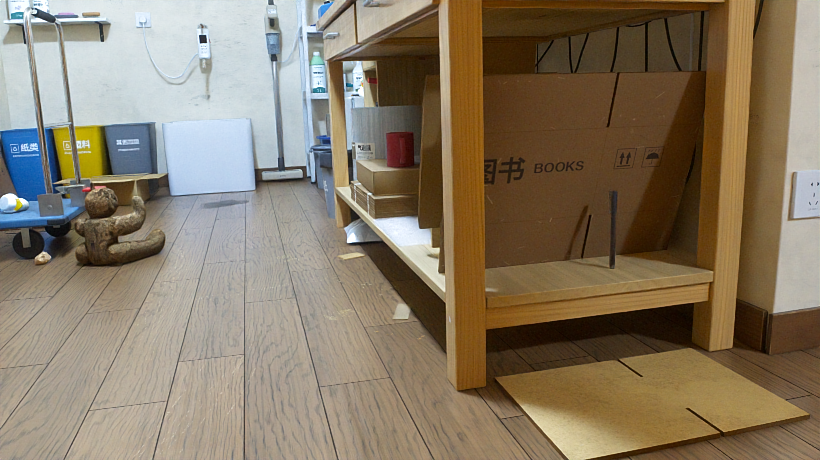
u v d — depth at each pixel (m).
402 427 0.973
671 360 1.156
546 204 1.206
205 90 3.899
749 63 1.107
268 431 0.972
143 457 0.907
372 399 1.067
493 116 1.091
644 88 1.136
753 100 1.179
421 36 1.671
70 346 1.343
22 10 3.482
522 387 1.074
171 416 1.027
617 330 1.334
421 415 1.008
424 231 1.607
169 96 3.855
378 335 1.355
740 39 1.094
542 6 1.053
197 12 3.806
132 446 0.937
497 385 1.102
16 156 3.429
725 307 1.192
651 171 1.229
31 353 1.308
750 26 1.094
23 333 1.428
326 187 2.677
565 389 1.060
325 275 1.832
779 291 1.166
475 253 1.046
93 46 3.701
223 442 0.944
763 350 1.200
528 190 1.181
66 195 3.546
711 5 1.119
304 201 3.183
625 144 1.184
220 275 1.868
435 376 1.147
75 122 3.753
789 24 1.082
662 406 0.988
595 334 1.317
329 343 1.320
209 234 2.460
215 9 3.827
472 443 0.920
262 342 1.336
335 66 2.383
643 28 1.491
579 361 1.188
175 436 0.964
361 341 1.325
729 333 1.205
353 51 1.899
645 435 0.907
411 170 1.802
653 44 1.459
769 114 1.144
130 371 1.207
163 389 1.127
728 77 1.102
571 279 1.153
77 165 2.484
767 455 0.855
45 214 2.124
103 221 1.998
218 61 3.887
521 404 1.015
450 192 1.027
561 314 1.118
